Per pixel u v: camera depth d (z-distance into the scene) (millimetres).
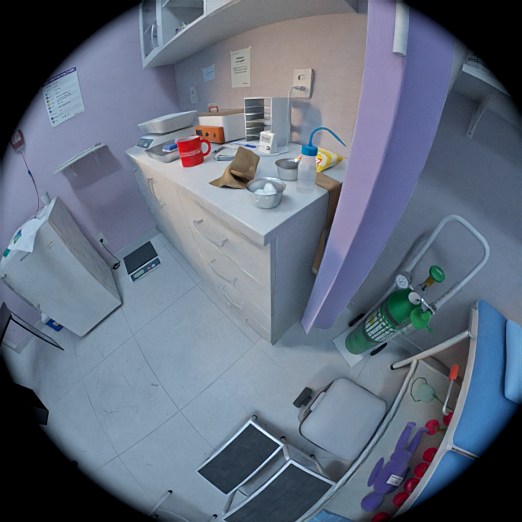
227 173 414
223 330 1052
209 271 890
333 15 244
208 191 417
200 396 781
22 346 573
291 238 407
